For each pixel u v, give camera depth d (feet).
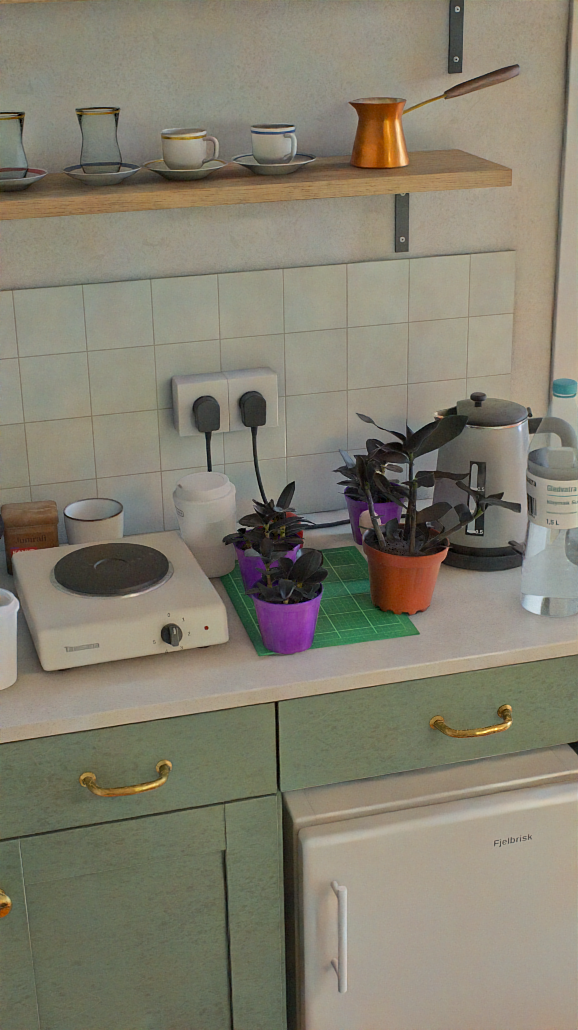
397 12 6.770
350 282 7.162
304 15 6.658
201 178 6.385
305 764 6.085
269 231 6.994
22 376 6.886
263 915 6.320
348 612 6.476
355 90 6.853
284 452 7.405
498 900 6.636
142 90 6.586
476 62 6.962
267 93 6.745
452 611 6.488
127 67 6.530
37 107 6.488
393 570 6.337
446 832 6.405
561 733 6.397
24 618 6.491
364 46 6.787
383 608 6.461
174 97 6.636
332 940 6.457
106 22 6.434
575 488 6.175
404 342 7.361
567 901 6.756
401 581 6.355
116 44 6.480
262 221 6.966
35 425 6.993
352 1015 6.654
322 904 6.365
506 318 7.467
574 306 7.541
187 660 6.099
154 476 7.259
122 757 5.830
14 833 5.824
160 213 6.817
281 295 7.089
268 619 6.048
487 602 6.567
